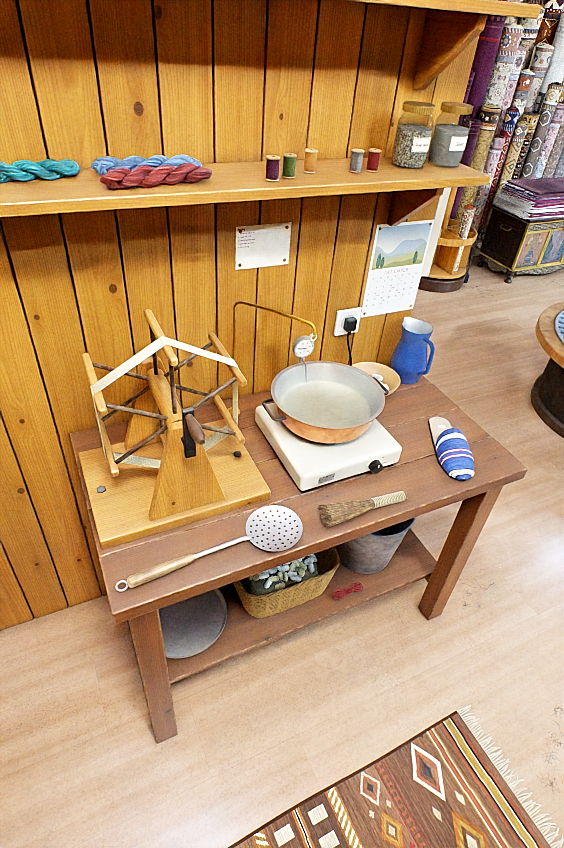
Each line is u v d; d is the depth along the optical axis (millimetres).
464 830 1433
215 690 1673
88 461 1291
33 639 1755
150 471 1281
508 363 3381
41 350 1239
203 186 1008
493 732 1639
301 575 1653
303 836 1396
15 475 1419
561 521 2351
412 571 1843
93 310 1235
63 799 1423
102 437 1147
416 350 1630
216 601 1693
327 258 1433
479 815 1463
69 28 911
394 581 1805
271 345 1532
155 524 1158
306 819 1425
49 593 1762
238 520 1222
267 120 1147
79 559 1725
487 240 4465
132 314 1284
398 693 1710
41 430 1370
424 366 1673
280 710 1641
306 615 1681
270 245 1333
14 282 1123
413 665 1786
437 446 1449
